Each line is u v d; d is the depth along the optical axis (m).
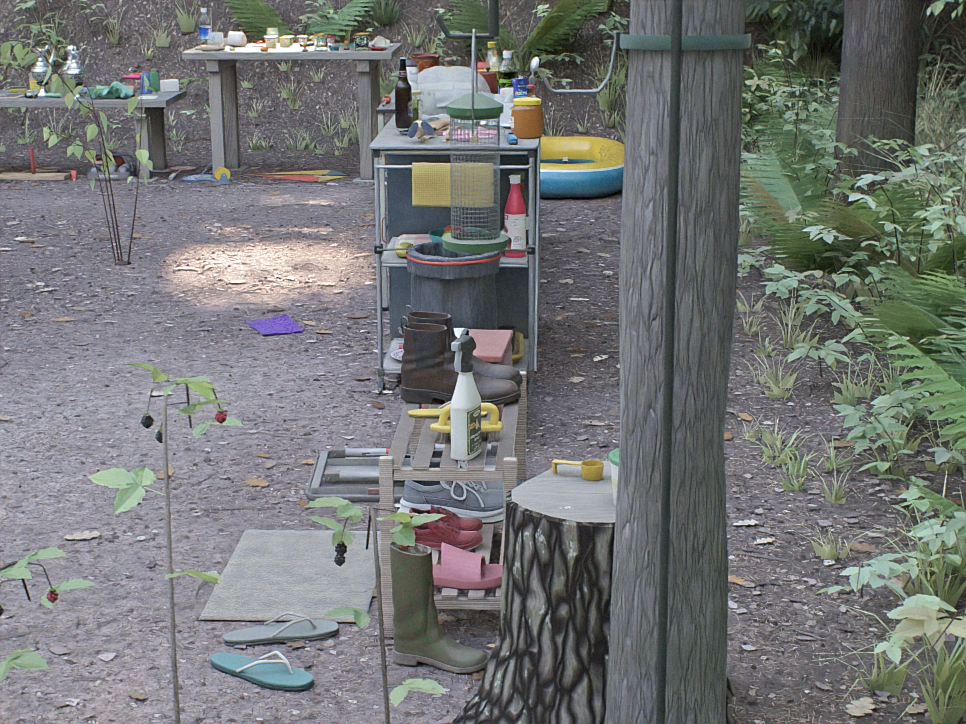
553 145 10.433
